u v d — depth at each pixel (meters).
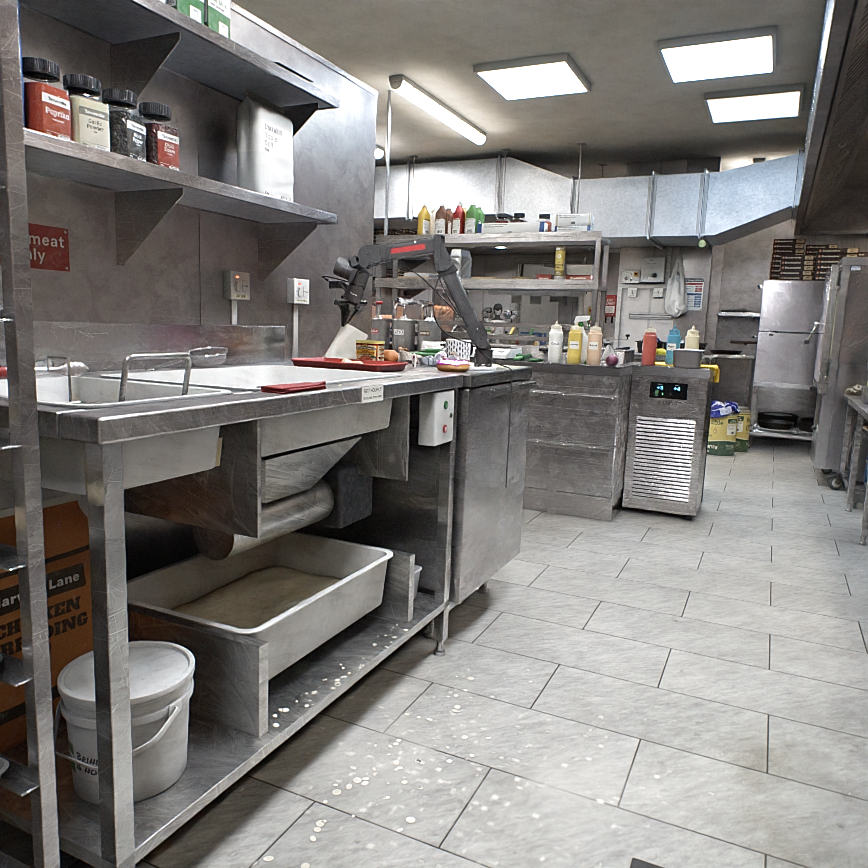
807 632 2.552
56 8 1.569
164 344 1.952
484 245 4.990
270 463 1.606
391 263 8.854
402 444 2.023
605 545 3.496
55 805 1.046
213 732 1.487
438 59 4.349
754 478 5.272
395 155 6.886
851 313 4.861
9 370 0.936
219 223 2.151
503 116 5.479
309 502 1.928
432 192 6.905
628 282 6.910
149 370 1.827
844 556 3.460
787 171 5.595
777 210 5.658
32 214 1.617
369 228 2.926
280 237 2.276
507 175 6.565
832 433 4.999
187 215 2.034
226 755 1.410
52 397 1.507
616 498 4.023
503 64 4.337
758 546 3.572
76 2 1.534
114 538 1.054
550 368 3.869
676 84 4.634
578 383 3.829
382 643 1.927
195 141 2.033
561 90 4.706
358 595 1.911
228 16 1.888
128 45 1.728
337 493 2.032
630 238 6.284
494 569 2.553
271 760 1.700
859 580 3.123
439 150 6.624
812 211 6.335
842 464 4.940
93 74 1.721
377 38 4.061
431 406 2.018
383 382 1.752
